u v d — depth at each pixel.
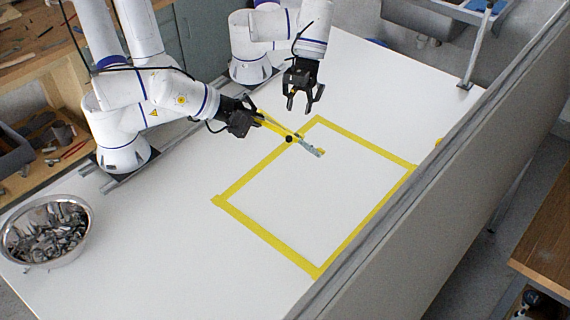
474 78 3.314
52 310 1.459
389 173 1.843
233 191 1.784
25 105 3.039
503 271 2.451
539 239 1.540
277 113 2.097
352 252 0.606
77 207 1.623
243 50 2.081
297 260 1.573
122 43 2.620
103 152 1.762
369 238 0.627
